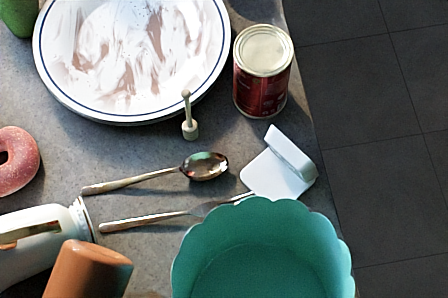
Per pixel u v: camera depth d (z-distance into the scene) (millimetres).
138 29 1005
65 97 939
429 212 1870
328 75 2046
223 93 979
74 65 974
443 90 2023
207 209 900
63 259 751
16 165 906
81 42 996
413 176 1913
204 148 944
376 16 2131
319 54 2076
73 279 738
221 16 992
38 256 822
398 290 1784
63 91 943
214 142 948
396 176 1913
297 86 983
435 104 2004
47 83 948
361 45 2088
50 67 961
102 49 991
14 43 1016
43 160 939
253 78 872
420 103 2006
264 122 960
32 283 870
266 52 878
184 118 964
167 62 982
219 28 985
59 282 744
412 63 2061
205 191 919
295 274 868
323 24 2120
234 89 943
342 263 778
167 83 964
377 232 1847
